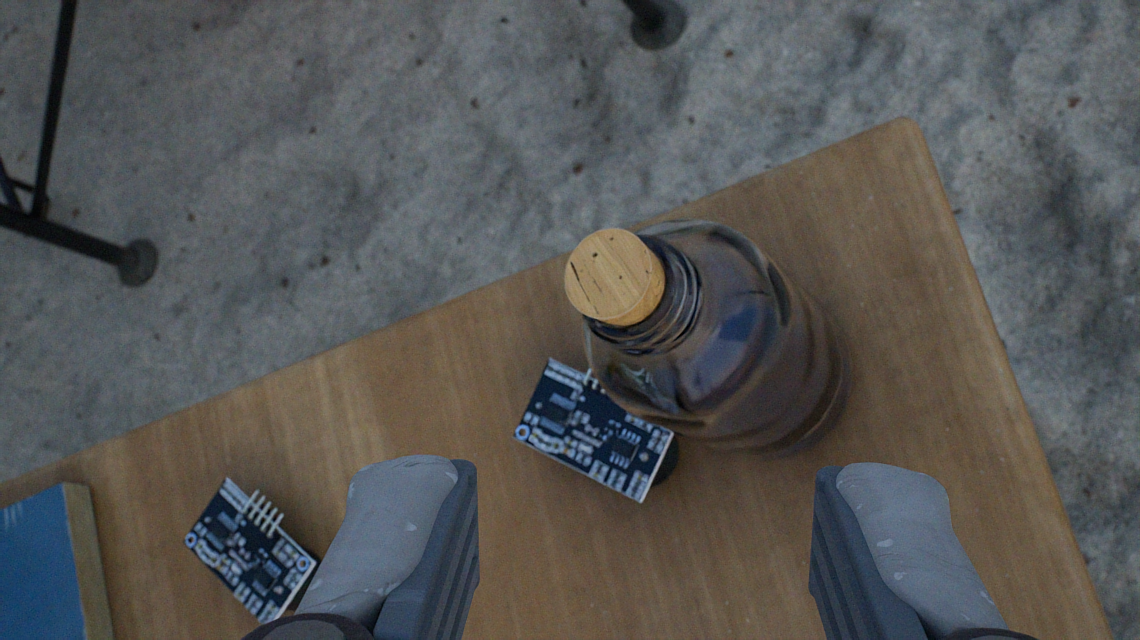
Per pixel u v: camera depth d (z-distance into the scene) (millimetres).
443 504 133
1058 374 980
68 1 953
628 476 295
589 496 312
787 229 306
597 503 311
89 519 368
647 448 295
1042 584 268
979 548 274
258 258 1304
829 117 1094
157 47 1417
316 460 345
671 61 1161
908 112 1068
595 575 307
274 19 1359
